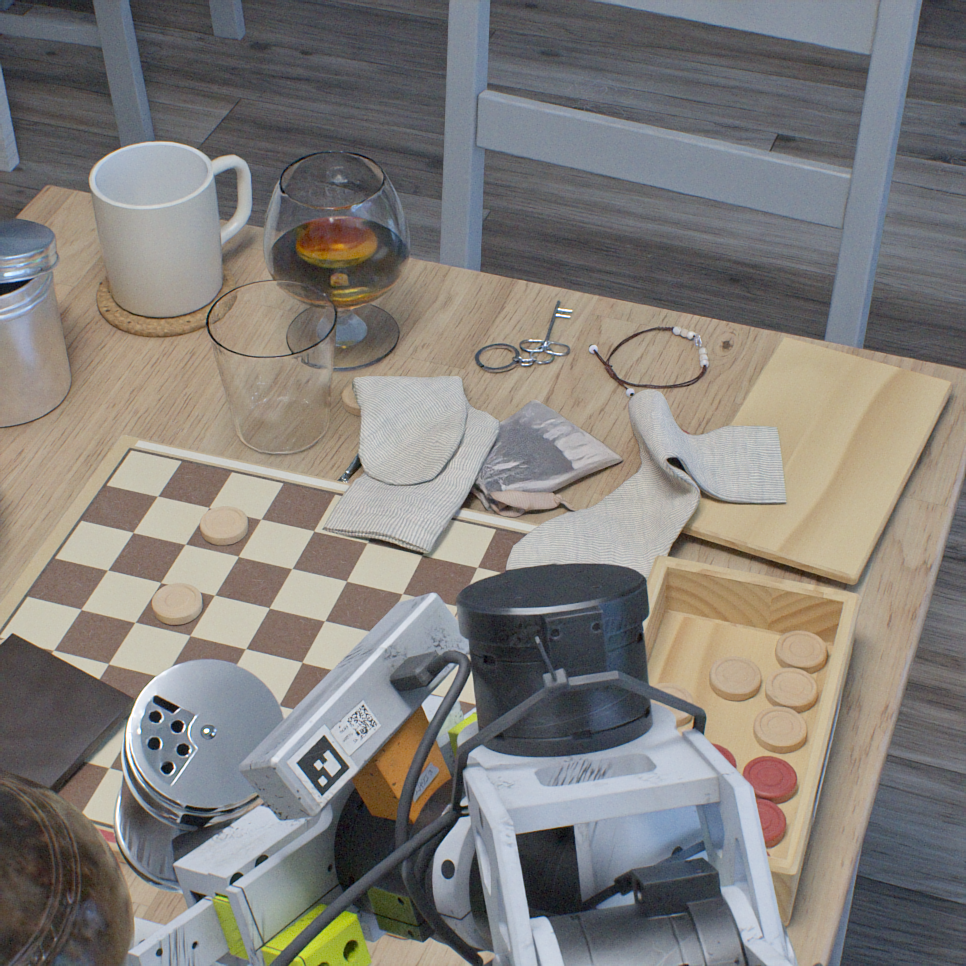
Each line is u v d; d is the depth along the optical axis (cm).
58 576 117.3
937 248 270.4
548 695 60.9
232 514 120.1
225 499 122.1
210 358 134.3
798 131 292.8
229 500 122.1
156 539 119.6
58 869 87.3
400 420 126.5
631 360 133.5
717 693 109.9
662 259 269.4
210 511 120.2
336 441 127.7
